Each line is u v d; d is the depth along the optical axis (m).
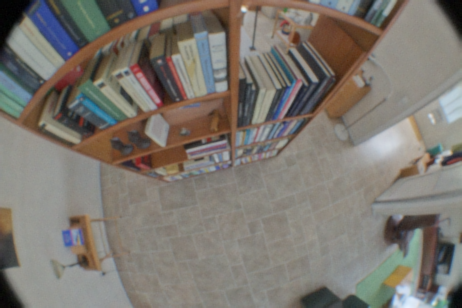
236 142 1.048
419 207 0.811
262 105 0.652
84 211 1.268
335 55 0.488
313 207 1.686
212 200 1.708
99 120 0.407
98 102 0.335
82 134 0.417
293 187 1.751
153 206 1.672
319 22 0.463
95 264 0.888
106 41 0.179
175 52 0.307
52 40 0.086
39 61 0.093
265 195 1.728
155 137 0.670
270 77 0.566
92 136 0.455
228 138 1.147
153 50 0.298
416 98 0.703
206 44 0.304
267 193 1.734
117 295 1.128
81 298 0.590
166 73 0.352
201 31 0.274
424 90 0.569
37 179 0.644
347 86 1.415
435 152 1.460
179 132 0.803
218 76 0.422
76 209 1.140
